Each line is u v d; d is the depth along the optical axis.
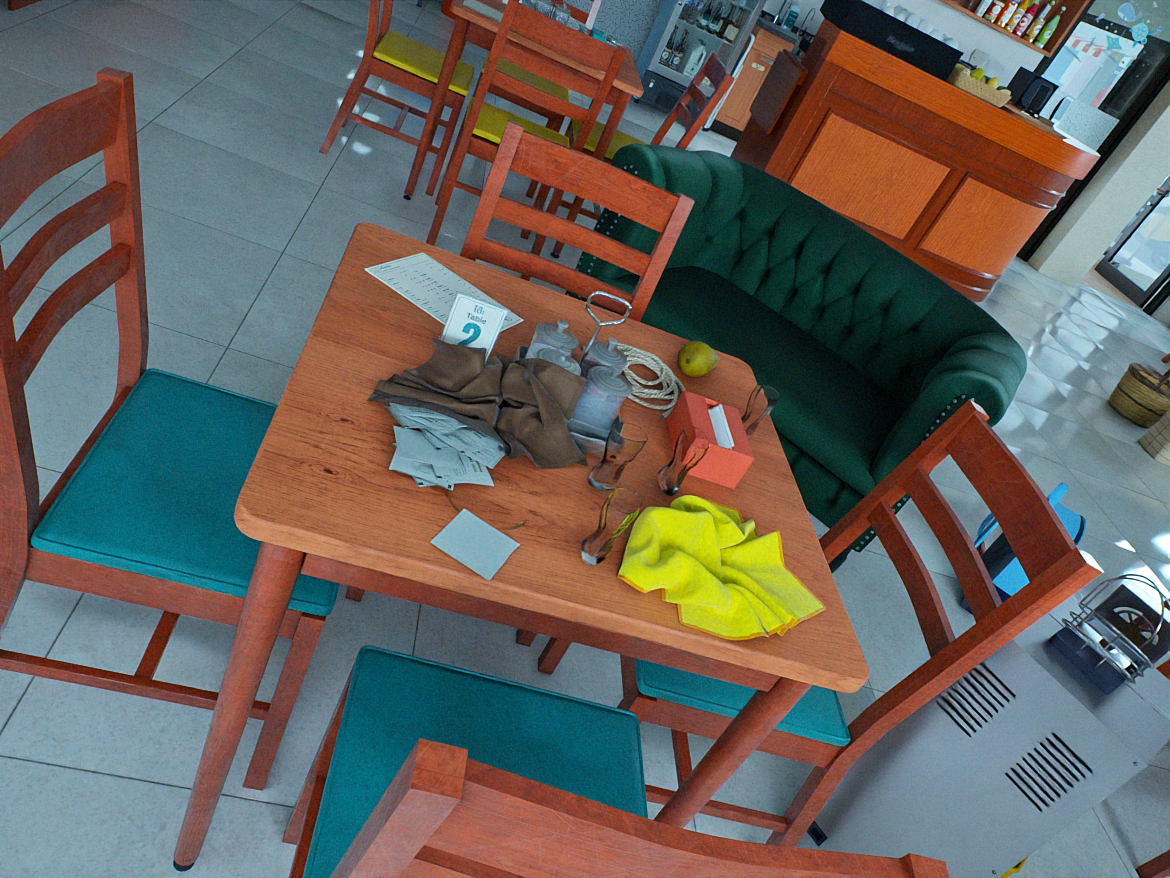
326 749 1.221
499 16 3.163
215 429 1.345
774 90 5.458
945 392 2.171
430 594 0.969
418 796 0.532
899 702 1.337
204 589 1.146
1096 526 3.744
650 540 1.016
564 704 1.203
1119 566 3.511
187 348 2.193
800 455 2.442
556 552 0.980
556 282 1.844
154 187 2.739
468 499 0.990
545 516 1.023
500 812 0.562
